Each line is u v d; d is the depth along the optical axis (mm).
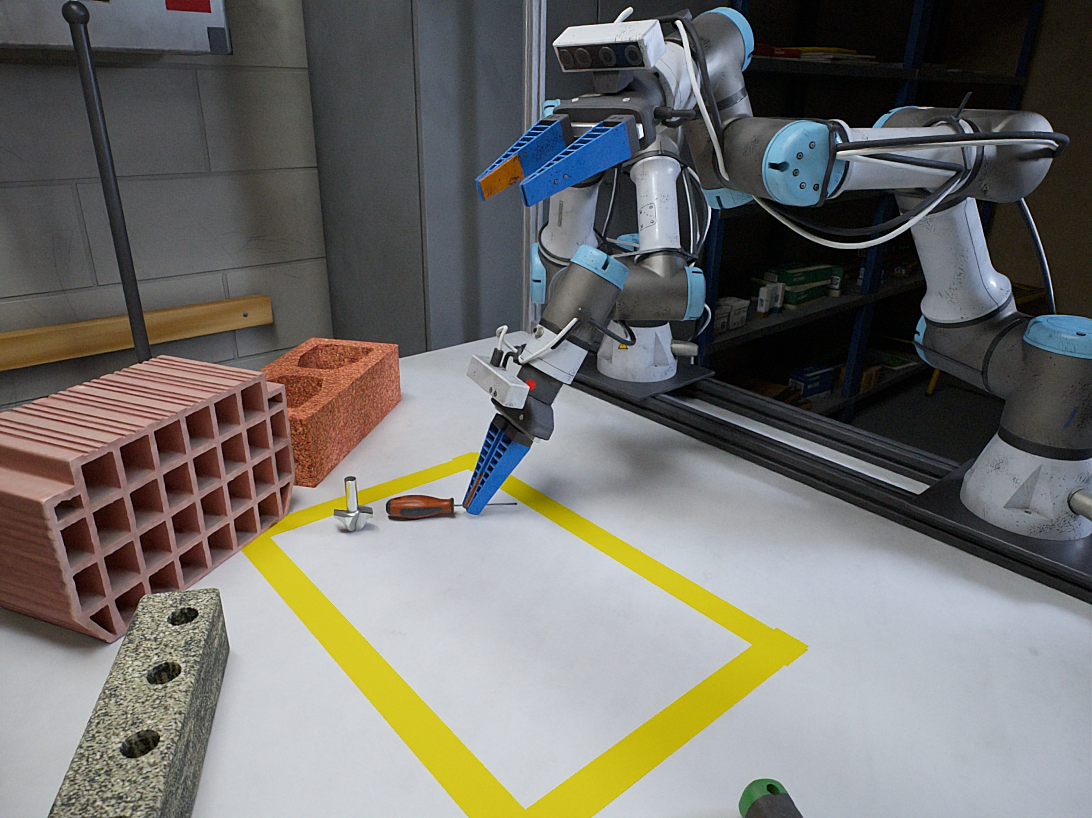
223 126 1559
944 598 740
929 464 947
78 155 1409
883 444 993
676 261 892
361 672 630
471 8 1365
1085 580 734
